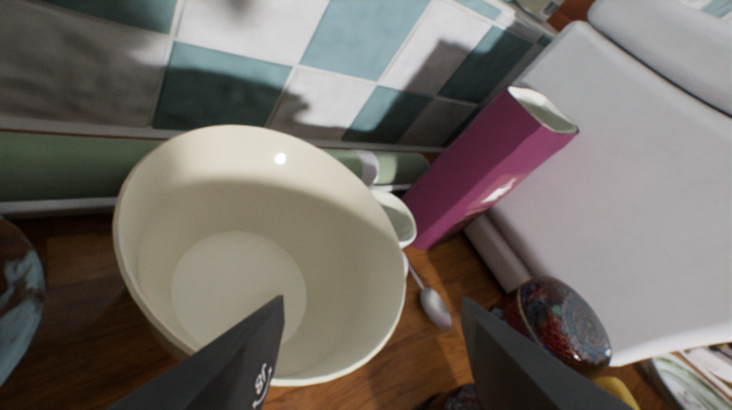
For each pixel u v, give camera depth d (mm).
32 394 194
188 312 228
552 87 380
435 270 401
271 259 282
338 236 286
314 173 283
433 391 303
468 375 332
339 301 261
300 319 262
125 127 310
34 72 253
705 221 305
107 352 213
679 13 317
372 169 396
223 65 305
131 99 293
